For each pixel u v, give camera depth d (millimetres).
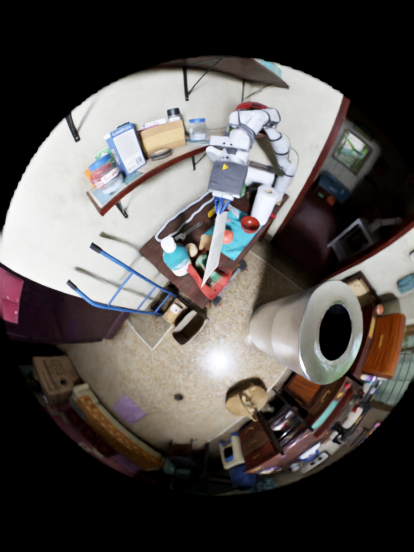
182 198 760
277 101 239
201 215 797
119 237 546
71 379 660
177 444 669
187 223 774
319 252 1626
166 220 781
